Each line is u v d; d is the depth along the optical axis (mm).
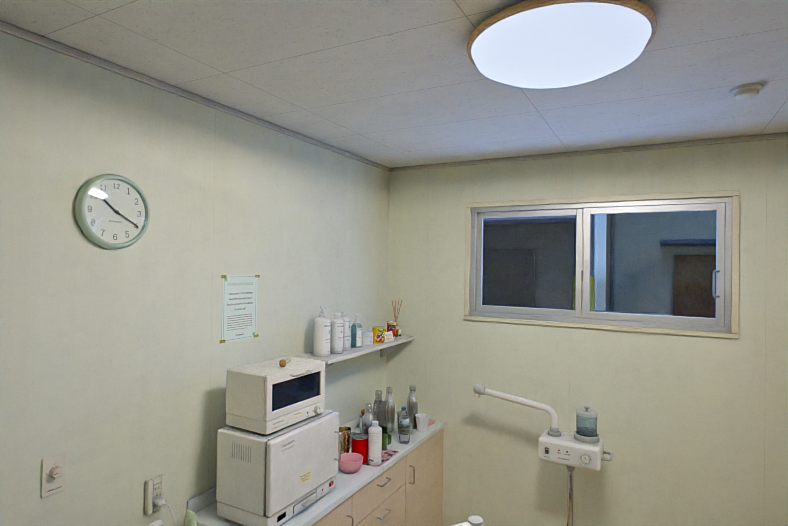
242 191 2231
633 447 2700
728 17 1318
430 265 3290
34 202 1486
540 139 2609
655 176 2671
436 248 3272
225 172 2142
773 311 2419
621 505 2723
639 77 1741
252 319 2291
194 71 1751
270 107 2143
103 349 1676
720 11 1288
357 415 3109
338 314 2660
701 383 2556
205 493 2044
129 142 1752
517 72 1448
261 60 1646
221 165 2122
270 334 2401
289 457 1919
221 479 1943
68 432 1579
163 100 1870
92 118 1636
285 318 2497
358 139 2669
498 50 1346
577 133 2481
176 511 1938
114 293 1708
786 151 2406
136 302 1781
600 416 2781
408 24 1384
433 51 1556
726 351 2507
